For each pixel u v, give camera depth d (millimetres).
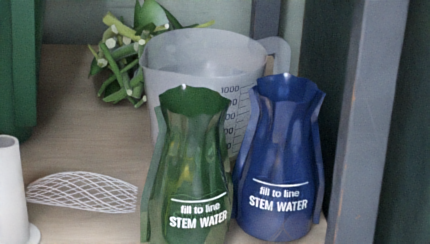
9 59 1162
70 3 1493
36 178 1169
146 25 1311
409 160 996
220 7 1513
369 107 894
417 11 978
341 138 928
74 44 1521
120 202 1136
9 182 1019
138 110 1323
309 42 1477
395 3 855
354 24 887
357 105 893
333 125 1319
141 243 1072
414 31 987
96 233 1083
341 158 926
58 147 1231
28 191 1122
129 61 1366
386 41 869
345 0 1265
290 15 1527
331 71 1335
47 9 1495
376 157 916
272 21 1467
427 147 942
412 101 989
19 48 1152
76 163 1202
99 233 1083
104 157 1217
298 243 1089
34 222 1094
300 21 1532
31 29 1142
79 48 1473
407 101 1005
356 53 879
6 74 1170
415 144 978
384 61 877
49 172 1182
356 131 903
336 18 1311
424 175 950
